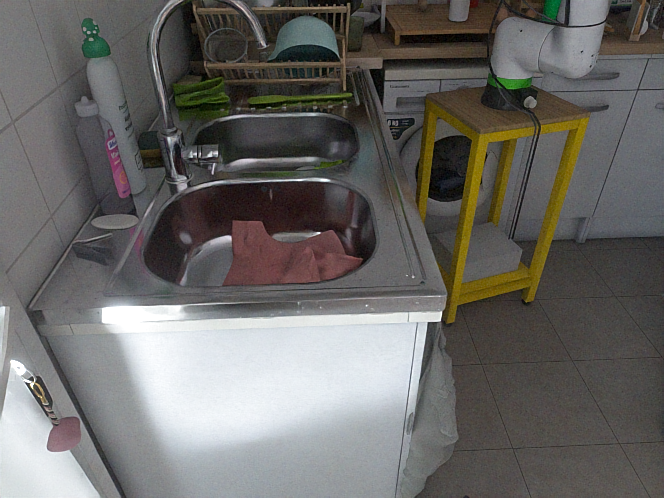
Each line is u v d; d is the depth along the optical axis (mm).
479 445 1496
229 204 1036
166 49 1391
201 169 1047
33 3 732
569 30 1300
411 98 1879
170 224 949
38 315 696
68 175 819
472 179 1523
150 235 849
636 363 1750
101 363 769
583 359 1767
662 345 1819
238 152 1357
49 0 777
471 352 1799
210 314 709
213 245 1059
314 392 834
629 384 1676
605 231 2362
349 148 1282
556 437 1515
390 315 724
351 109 1331
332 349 773
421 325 752
